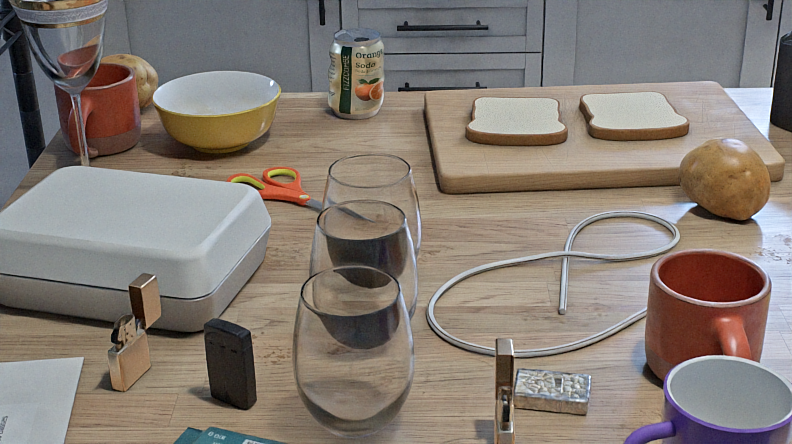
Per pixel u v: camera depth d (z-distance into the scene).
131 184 1.051
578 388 0.867
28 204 1.018
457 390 0.889
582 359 0.924
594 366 0.915
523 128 1.262
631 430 0.842
